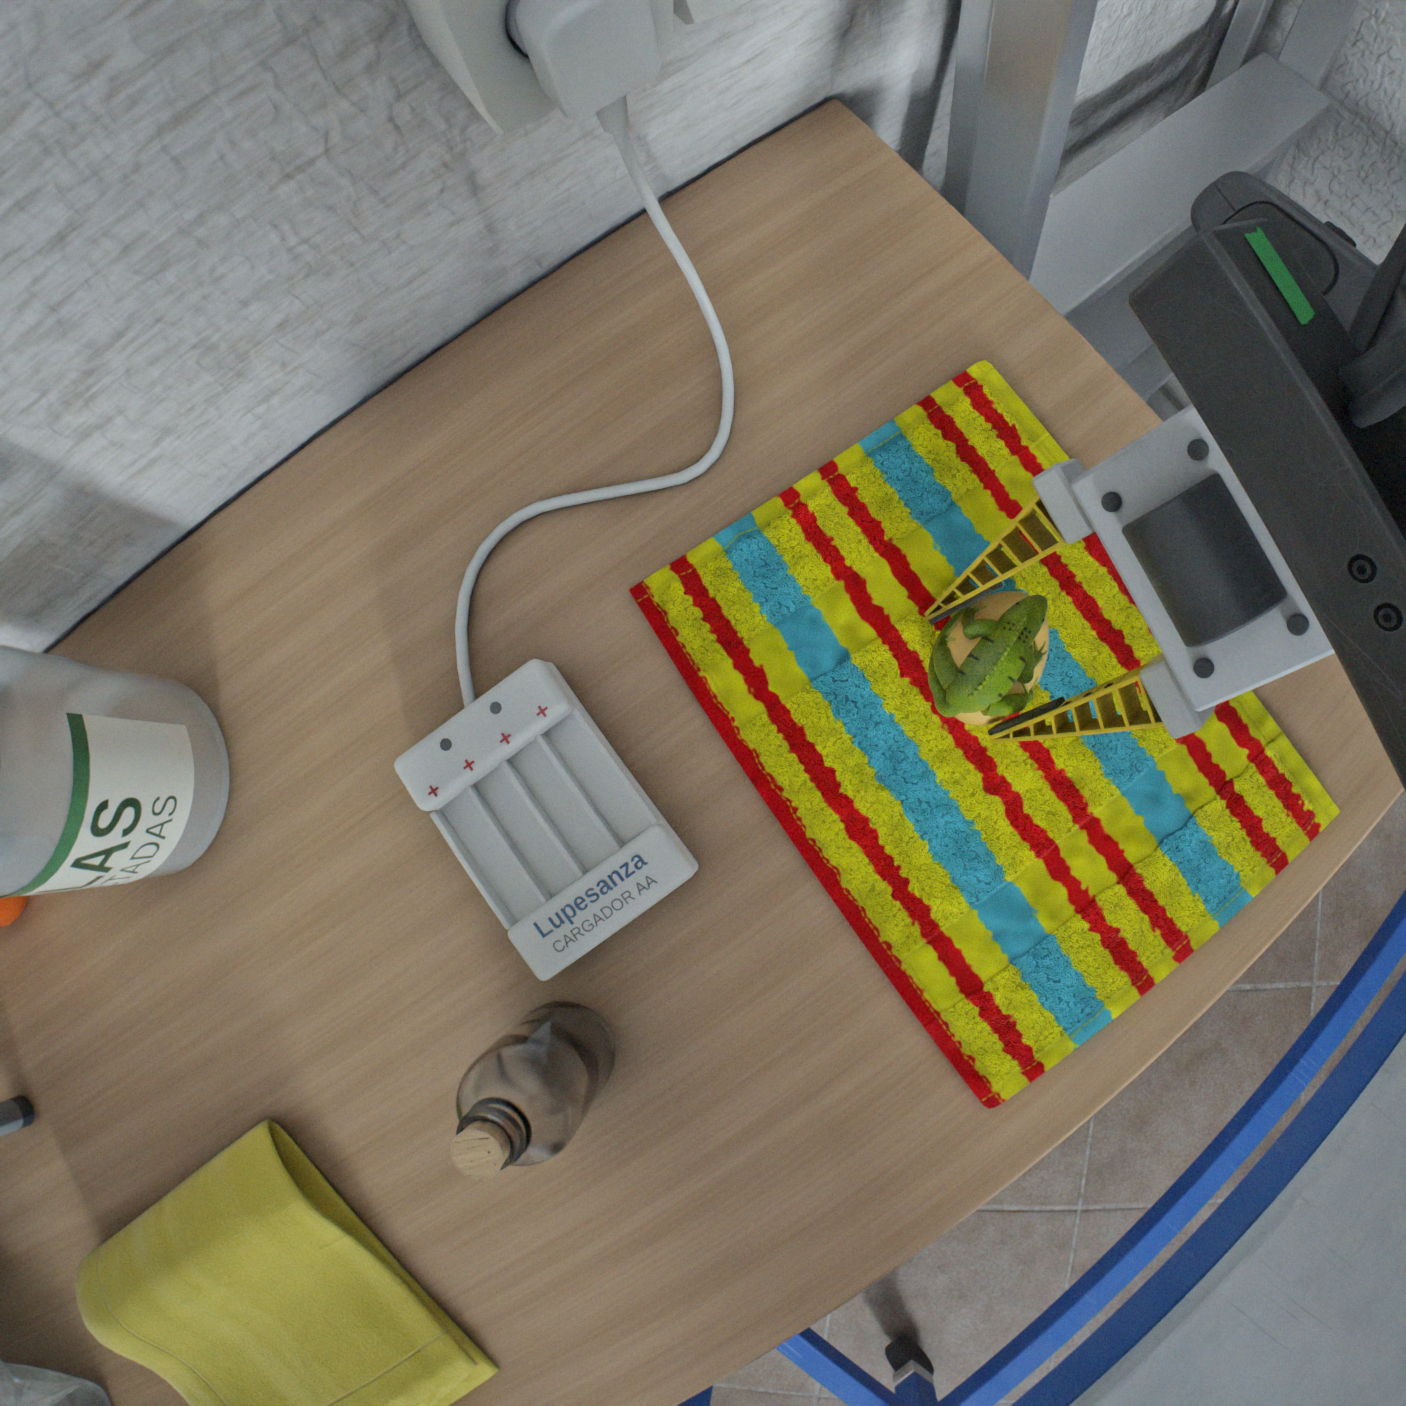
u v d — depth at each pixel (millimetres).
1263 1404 259
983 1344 815
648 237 400
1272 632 220
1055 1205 889
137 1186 243
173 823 270
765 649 330
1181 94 813
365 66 244
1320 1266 286
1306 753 316
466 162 308
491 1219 251
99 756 235
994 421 363
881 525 348
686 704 326
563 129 329
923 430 362
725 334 382
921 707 322
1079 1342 809
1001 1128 268
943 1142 266
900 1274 858
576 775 308
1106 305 832
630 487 352
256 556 344
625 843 300
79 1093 255
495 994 285
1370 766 313
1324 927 1012
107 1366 206
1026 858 302
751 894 301
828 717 321
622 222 405
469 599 336
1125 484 245
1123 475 246
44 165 188
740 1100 272
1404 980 374
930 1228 253
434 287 350
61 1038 263
